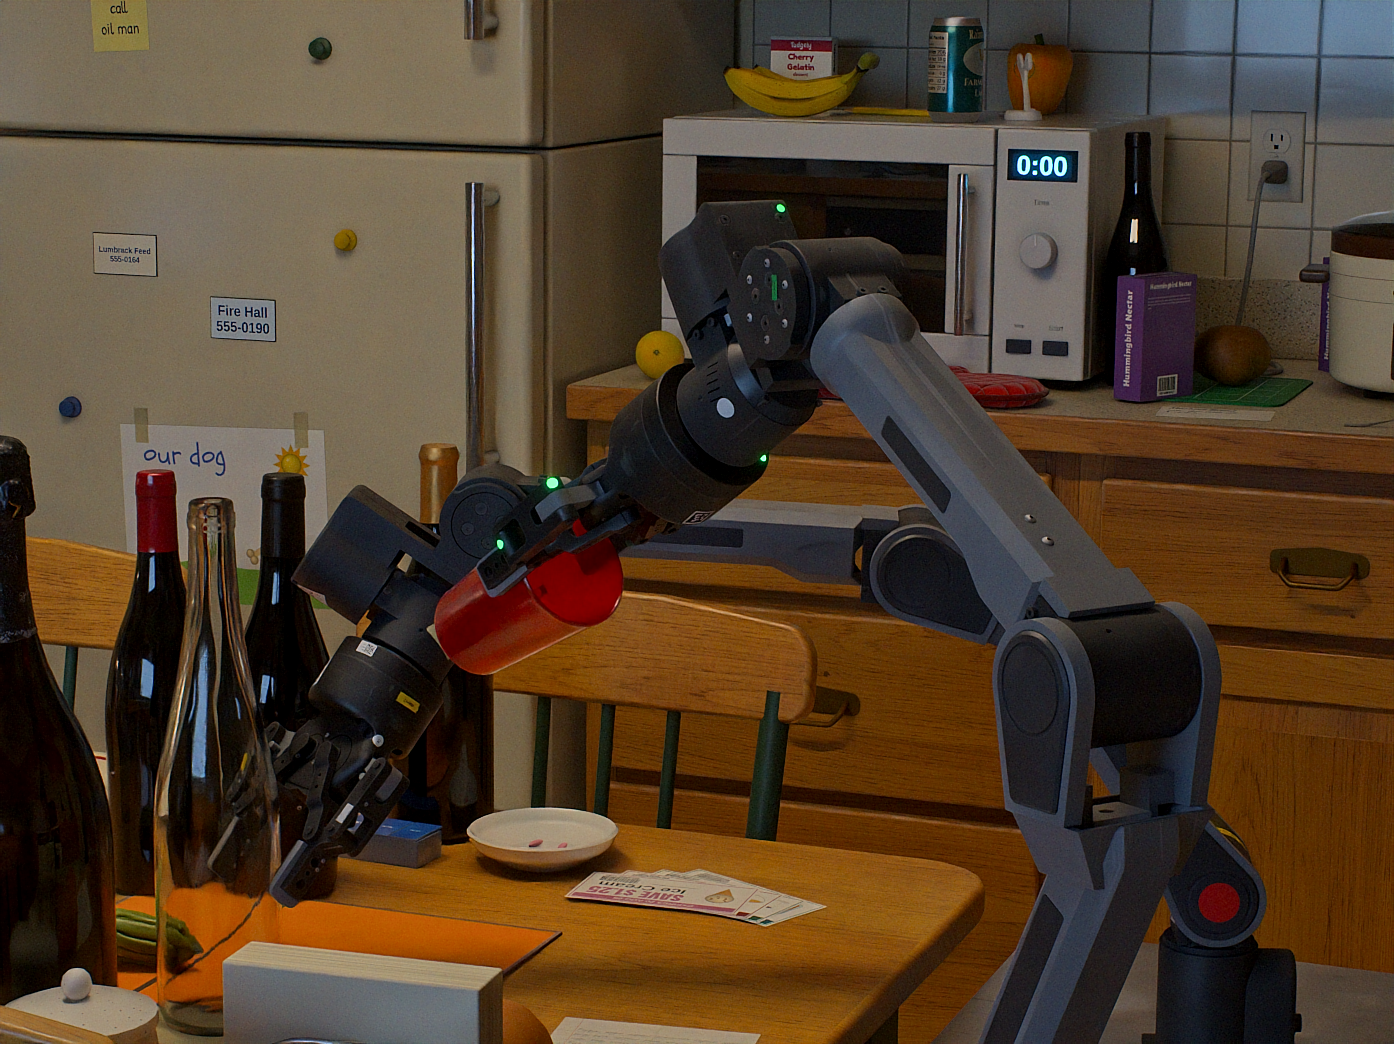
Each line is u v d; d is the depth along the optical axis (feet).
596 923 6.912
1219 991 6.418
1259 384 11.887
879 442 4.751
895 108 12.976
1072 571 4.450
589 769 12.102
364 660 6.285
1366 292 11.426
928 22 13.085
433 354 11.647
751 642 7.738
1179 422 10.936
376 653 6.287
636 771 12.031
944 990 11.650
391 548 6.340
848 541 6.298
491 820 7.474
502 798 11.863
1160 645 4.383
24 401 12.328
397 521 6.372
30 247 12.197
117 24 11.887
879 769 11.592
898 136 11.721
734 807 11.831
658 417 5.190
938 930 6.905
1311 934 11.108
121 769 7.021
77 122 12.026
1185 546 11.028
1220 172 12.752
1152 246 11.665
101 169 12.023
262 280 11.853
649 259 12.585
